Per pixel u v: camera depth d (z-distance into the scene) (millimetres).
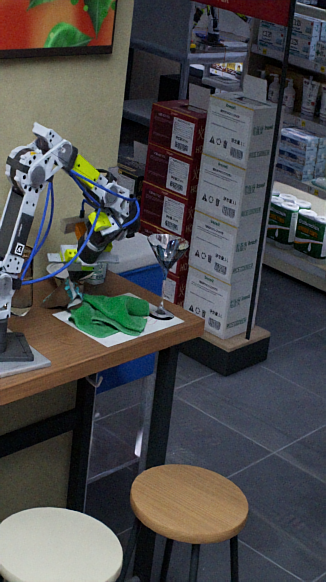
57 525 2448
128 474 4082
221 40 9081
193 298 5128
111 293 2903
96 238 2573
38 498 3171
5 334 2407
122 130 9129
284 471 4280
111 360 2577
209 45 8386
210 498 2658
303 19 6106
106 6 2782
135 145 5429
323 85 6119
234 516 2599
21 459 3064
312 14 6377
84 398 3082
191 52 8219
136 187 5249
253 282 5006
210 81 6623
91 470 3739
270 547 3769
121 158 5499
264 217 4908
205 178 4966
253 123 4747
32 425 2966
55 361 2471
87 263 2640
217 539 2530
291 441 4520
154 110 5110
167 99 8836
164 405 2870
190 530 2515
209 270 5030
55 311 2733
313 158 6310
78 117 2863
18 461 3056
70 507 3199
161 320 2784
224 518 2584
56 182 2867
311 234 6195
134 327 2691
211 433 4482
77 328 2656
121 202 2583
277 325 5676
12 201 2388
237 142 4811
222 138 4867
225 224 4924
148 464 2939
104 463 3796
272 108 4829
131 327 2685
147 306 2783
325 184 6193
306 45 6120
